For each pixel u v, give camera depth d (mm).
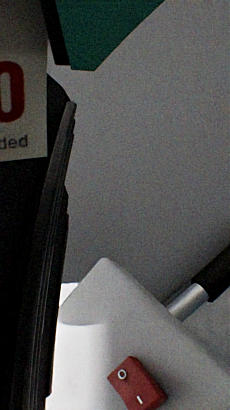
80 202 184
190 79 195
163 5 164
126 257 217
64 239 104
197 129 213
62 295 200
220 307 230
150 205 213
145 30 165
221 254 173
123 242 211
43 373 73
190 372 94
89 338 132
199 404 83
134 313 125
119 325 126
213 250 269
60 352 137
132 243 216
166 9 166
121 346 119
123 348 118
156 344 110
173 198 222
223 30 195
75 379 122
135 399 92
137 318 123
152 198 212
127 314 127
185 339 105
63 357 134
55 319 88
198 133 214
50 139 62
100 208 193
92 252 201
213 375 88
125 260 218
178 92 194
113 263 156
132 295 132
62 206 104
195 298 160
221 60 203
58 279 95
